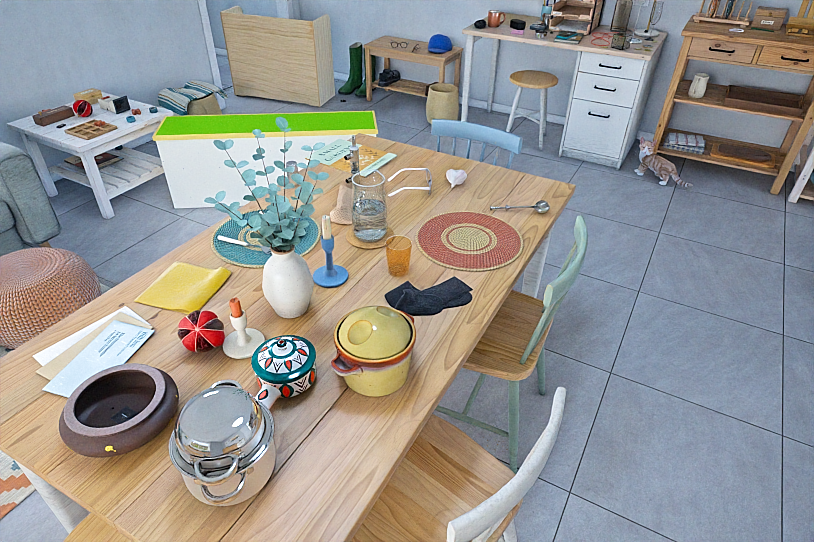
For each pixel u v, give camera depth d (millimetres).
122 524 941
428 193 1871
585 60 3428
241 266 1526
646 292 2653
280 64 4437
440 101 4082
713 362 2290
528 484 982
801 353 2339
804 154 3465
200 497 939
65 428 1022
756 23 3269
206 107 3860
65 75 3345
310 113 3244
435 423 1477
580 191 3449
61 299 2204
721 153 3544
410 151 2135
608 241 3002
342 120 3166
